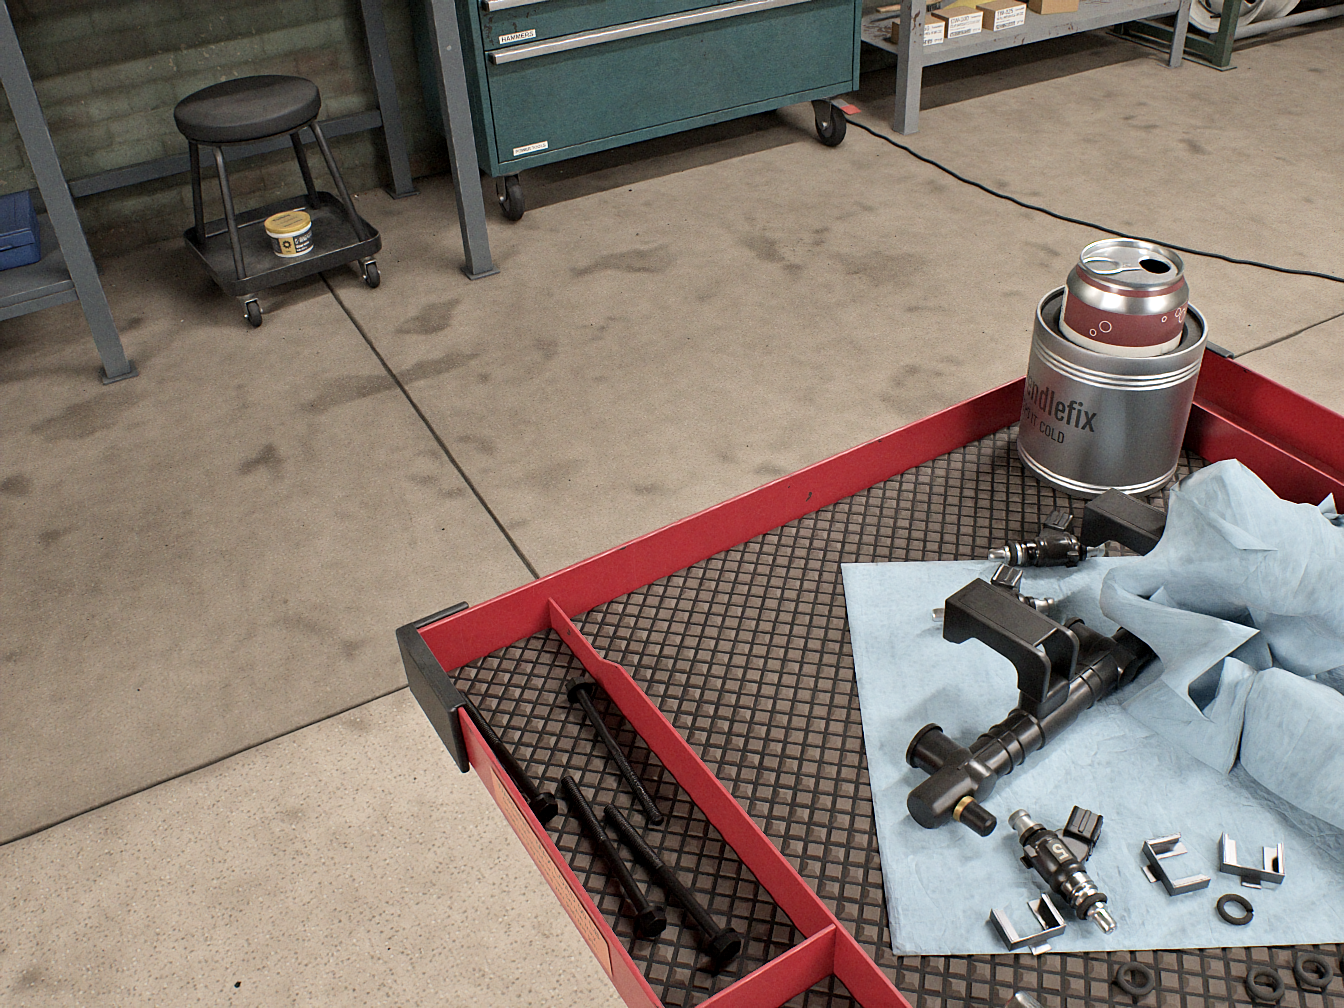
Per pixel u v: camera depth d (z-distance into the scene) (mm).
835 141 3373
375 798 1609
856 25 3217
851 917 483
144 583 1997
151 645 1873
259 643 1866
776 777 543
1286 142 3310
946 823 516
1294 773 502
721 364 2473
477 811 1584
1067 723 542
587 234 3015
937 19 3428
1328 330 2471
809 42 3177
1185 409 666
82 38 2791
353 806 1600
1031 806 521
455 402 2406
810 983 459
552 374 2474
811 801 532
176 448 2324
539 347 2567
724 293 2723
